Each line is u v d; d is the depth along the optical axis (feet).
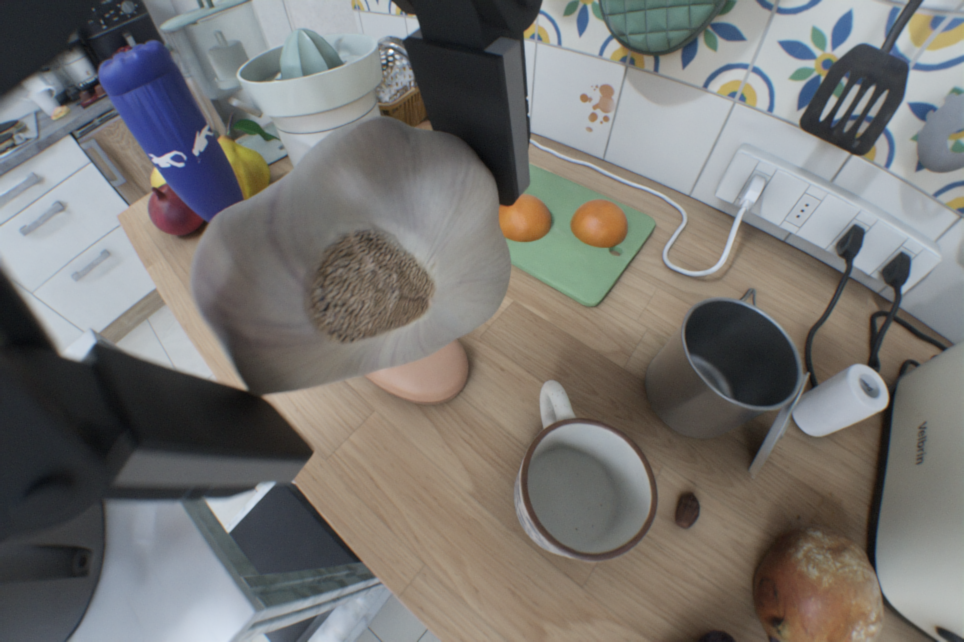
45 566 0.699
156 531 0.895
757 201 1.354
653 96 1.438
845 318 1.223
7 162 2.441
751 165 1.280
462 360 1.057
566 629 0.735
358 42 1.359
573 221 1.444
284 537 2.452
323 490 0.920
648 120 1.525
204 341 1.199
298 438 0.221
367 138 0.196
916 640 0.620
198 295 0.182
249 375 0.207
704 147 1.443
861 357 1.121
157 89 0.830
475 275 0.244
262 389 0.219
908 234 1.024
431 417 1.041
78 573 0.764
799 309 1.251
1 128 2.811
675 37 1.066
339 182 0.201
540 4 0.164
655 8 1.035
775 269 1.372
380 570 0.811
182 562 0.853
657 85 1.395
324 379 0.248
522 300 1.289
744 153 1.282
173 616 0.766
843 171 1.127
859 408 0.784
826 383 0.899
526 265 1.353
